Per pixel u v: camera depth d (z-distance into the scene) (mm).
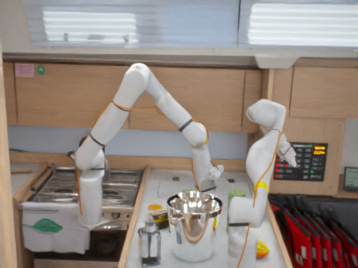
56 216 2378
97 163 2069
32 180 2610
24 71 2654
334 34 2167
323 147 2508
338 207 2534
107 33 2236
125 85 1843
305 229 2134
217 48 2243
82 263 2532
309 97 2424
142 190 2494
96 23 2210
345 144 2917
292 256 2407
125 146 2942
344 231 2189
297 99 2428
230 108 2677
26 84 2674
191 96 2665
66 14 2196
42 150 2965
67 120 2724
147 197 2461
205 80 2638
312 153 2517
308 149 2510
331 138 2497
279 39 2200
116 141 2935
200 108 2682
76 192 2625
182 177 2744
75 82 2663
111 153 2957
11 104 2708
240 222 1563
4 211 673
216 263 1872
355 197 2587
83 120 2721
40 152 2880
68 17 2197
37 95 2689
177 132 2907
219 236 2083
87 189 2082
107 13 2178
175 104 1899
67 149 2958
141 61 2656
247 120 2692
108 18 2186
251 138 2897
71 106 2701
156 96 1911
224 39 2213
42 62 2699
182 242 1849
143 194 2488
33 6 2185
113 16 2183
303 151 2518
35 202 2381
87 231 2418
